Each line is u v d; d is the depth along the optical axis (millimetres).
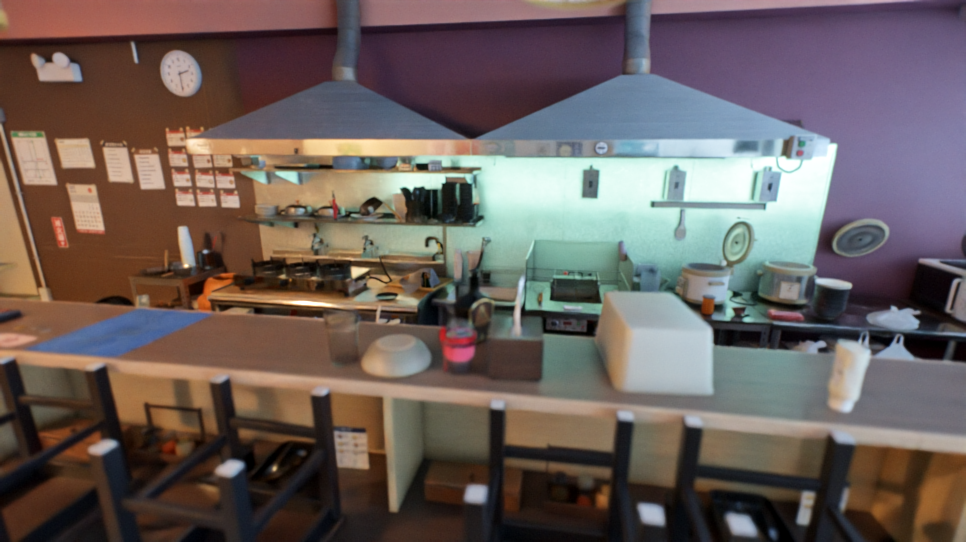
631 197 2951
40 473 1305
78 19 3088
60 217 3738
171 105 3319
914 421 953
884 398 1043
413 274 2989
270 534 1105
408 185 3178
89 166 3565
